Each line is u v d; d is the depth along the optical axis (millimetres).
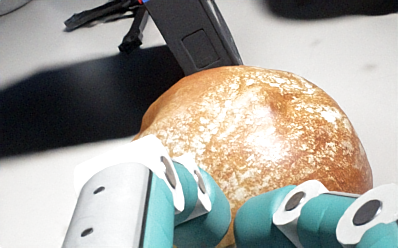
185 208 160
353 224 146
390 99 292
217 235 190
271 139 223
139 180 129
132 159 138
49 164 383
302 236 168
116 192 123
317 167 223
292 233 174
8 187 384
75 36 510
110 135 376
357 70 318
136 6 478
